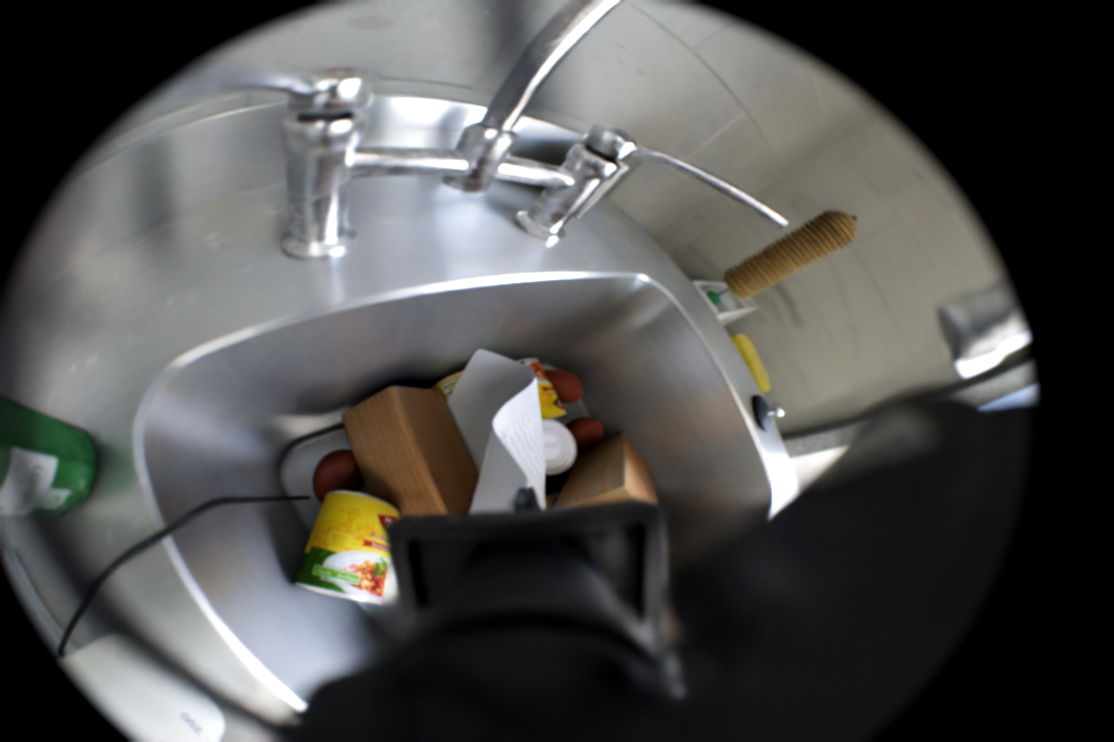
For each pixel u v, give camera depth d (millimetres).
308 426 303
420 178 214
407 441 273
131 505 72
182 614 66
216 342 115
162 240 98
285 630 125
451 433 334
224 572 110
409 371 301
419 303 189
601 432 448
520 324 309
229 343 121
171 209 95
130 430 81
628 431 464
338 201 118
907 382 324
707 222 565
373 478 292
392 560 99
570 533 109
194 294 111
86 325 63
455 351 306
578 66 104
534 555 86
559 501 320
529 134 202
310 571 181
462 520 100
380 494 290
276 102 62
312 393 236
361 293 157
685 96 139
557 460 350
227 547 129
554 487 451
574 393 449
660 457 433
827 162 200
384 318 186
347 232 153
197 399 133
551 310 304
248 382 164
